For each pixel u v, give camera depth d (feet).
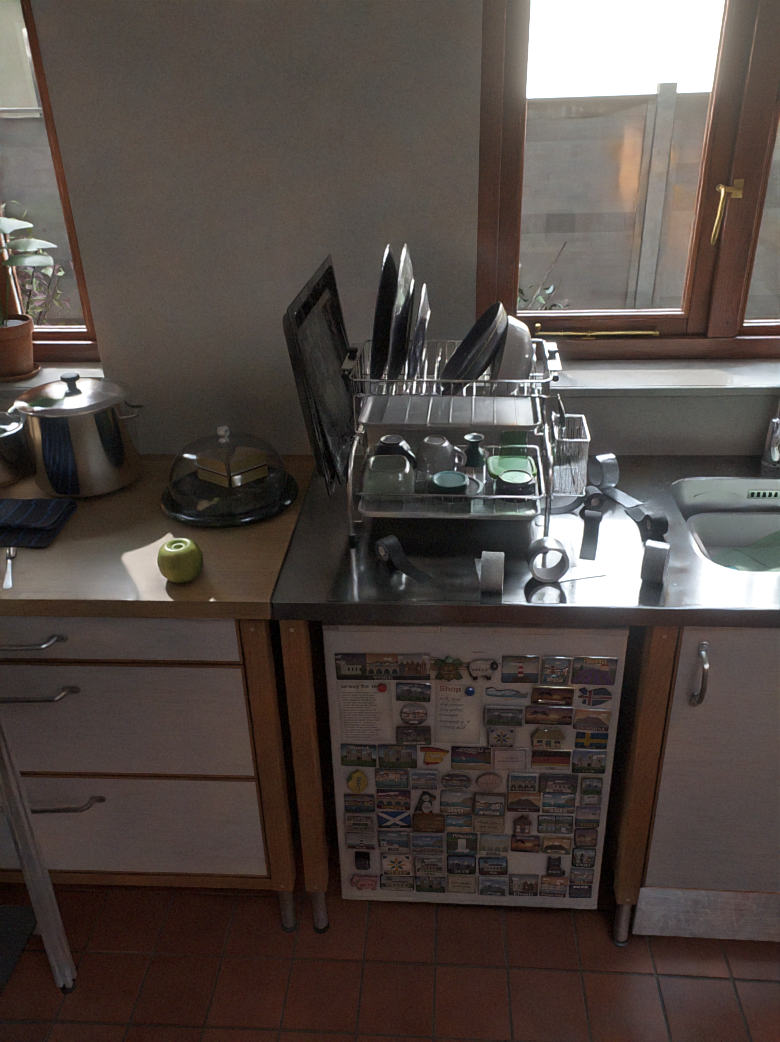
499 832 6.035
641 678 5.354
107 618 5.310
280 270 6.336
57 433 6.035
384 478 5.595
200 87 5.816
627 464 6.677
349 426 6.200
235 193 6.110
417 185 6.009
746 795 5.639
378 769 5.838
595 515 5.671
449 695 5.521
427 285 6.319
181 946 6.477
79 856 6.303
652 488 6.303
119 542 5.788
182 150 6.004
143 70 5.793
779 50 6.053
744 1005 5.993
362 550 5.621
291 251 6.269
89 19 5.679
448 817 6.001
